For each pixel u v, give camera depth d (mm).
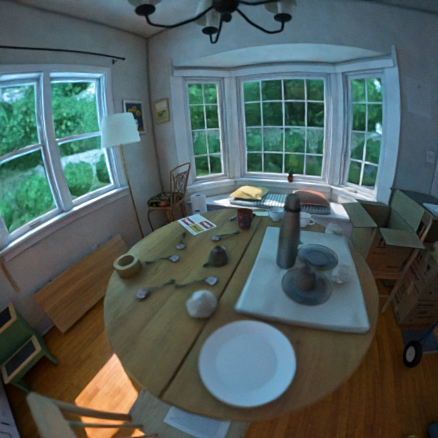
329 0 672
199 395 270
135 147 1838
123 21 959
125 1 676
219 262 657
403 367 560
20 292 779
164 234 914
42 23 408
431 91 673
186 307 500
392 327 863
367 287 478
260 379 277
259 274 583
